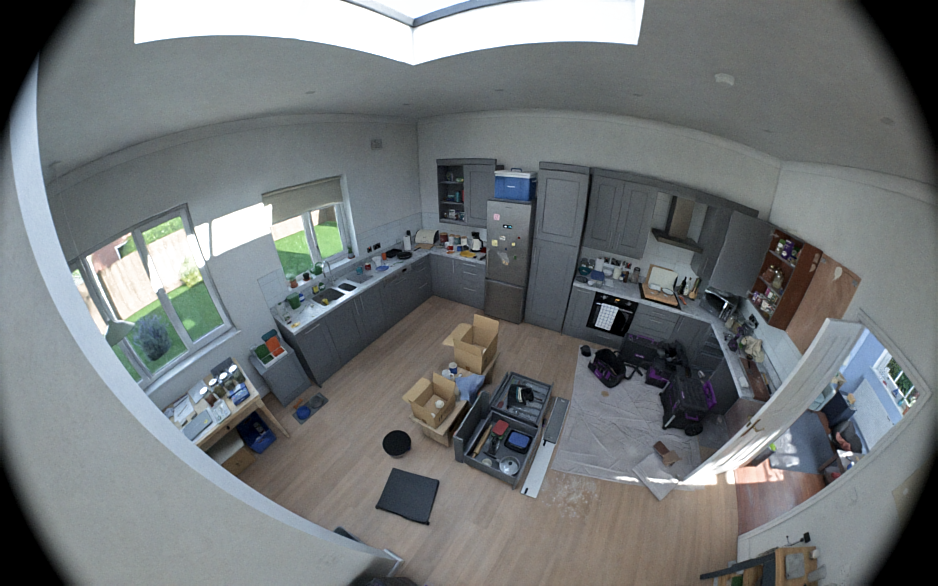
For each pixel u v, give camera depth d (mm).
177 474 212
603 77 1279
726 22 278
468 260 3827
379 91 1829
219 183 1612
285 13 524
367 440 2237
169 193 1197
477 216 3712
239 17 382
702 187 2205
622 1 599
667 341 2812
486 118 3182
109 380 132
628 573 1048
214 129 1344
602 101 1905
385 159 3436
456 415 2068
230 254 1928
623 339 3063
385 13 903
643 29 568
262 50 626
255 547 340
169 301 1465
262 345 2220
